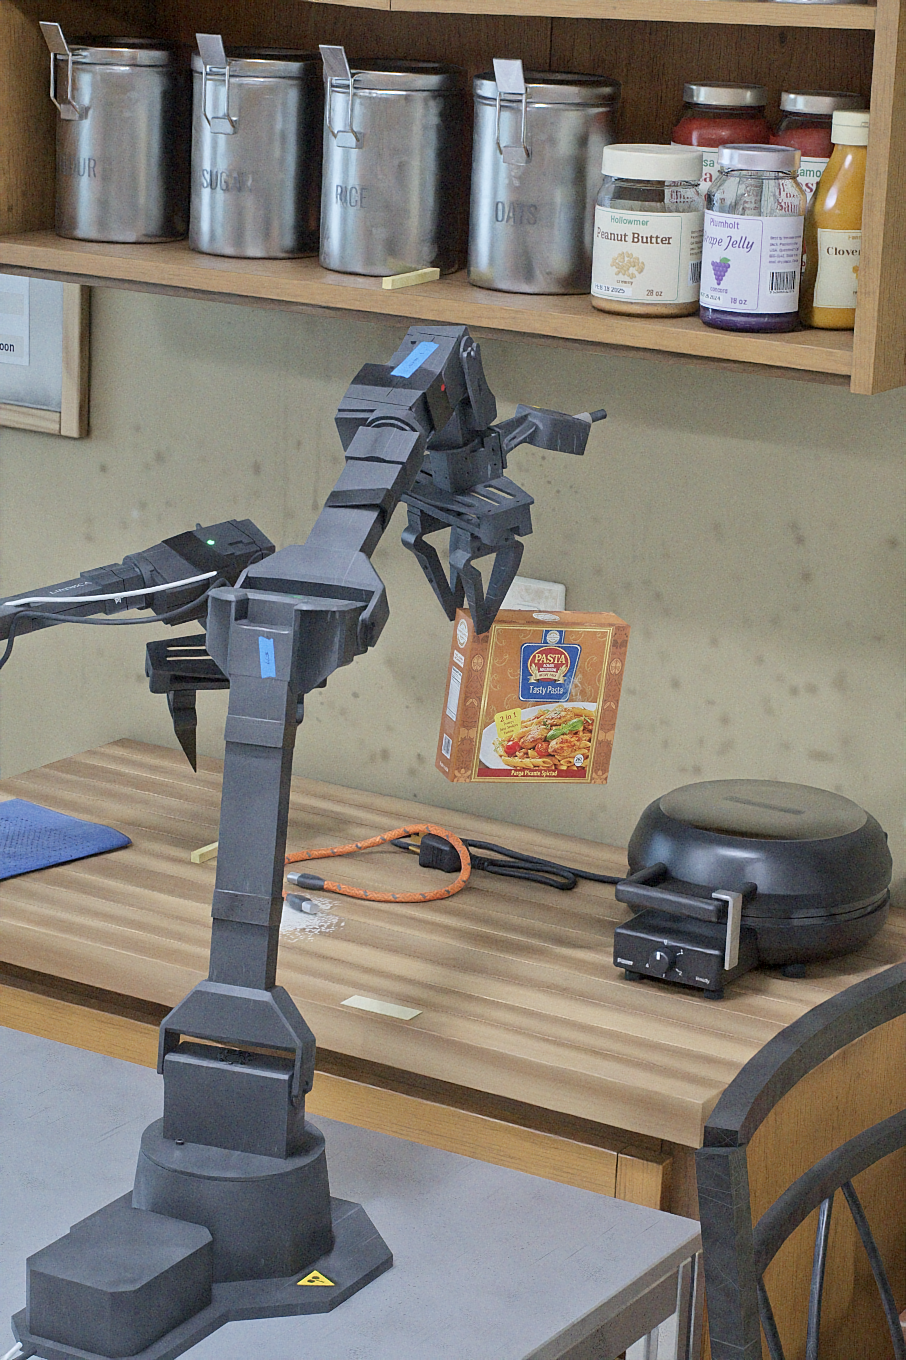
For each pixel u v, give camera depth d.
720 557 2.802
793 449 2.746
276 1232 2.139
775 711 2.803
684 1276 2.261
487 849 2.884
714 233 2.464
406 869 2.819
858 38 2.629
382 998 2.508
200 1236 2.099
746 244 2.450
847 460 2.721
